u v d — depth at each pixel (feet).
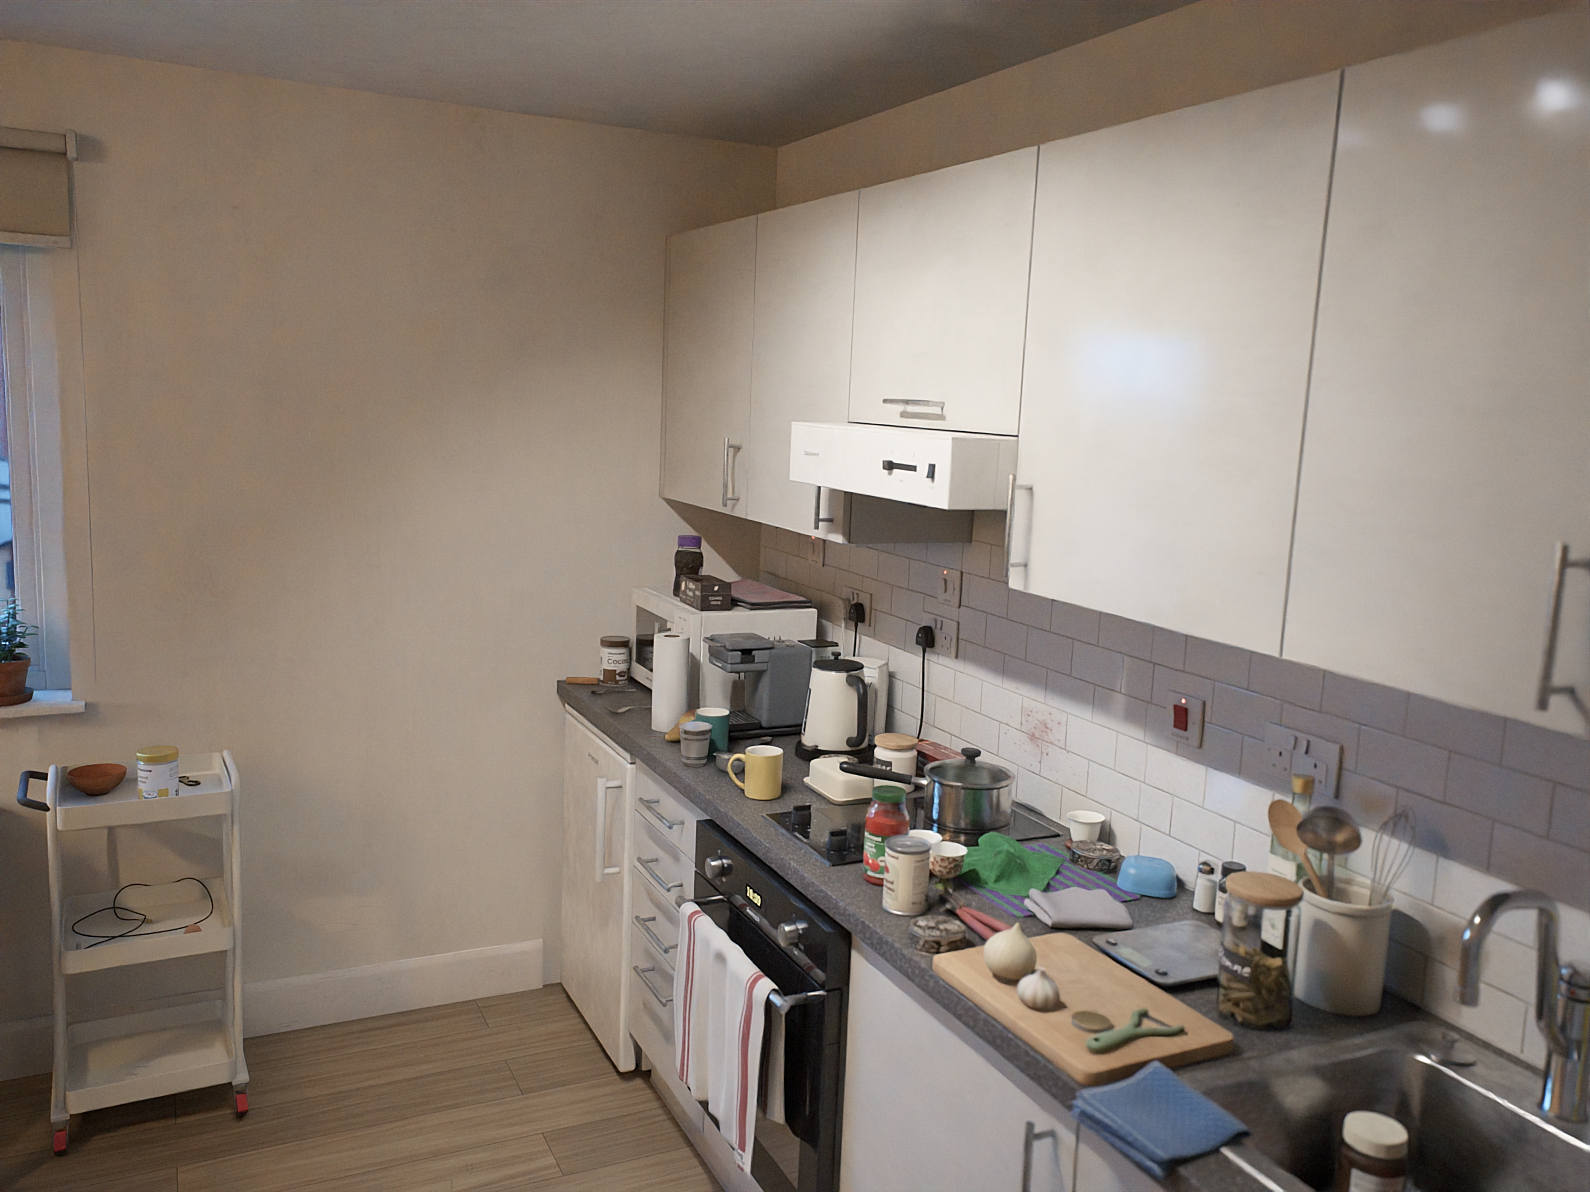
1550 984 5.157
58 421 10.513
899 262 8.251
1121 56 7.977
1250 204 5.634
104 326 10.161
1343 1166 5.536
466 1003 12.129
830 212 9.064
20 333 10.415
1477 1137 5.501
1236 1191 4.706
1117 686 8.108
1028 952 6.080
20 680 10.297
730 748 10.098
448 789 11.867
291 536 10.965
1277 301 5.512
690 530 12.499
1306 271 5.373
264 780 11.171
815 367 9.330
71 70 9.832
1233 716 7.246
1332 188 5.250
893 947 6.650
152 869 10.902
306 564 11.049
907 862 6.960
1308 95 5.349
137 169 10.101
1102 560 6.560
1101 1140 5.318
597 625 12.241
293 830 11.337
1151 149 6.174
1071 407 6.749
